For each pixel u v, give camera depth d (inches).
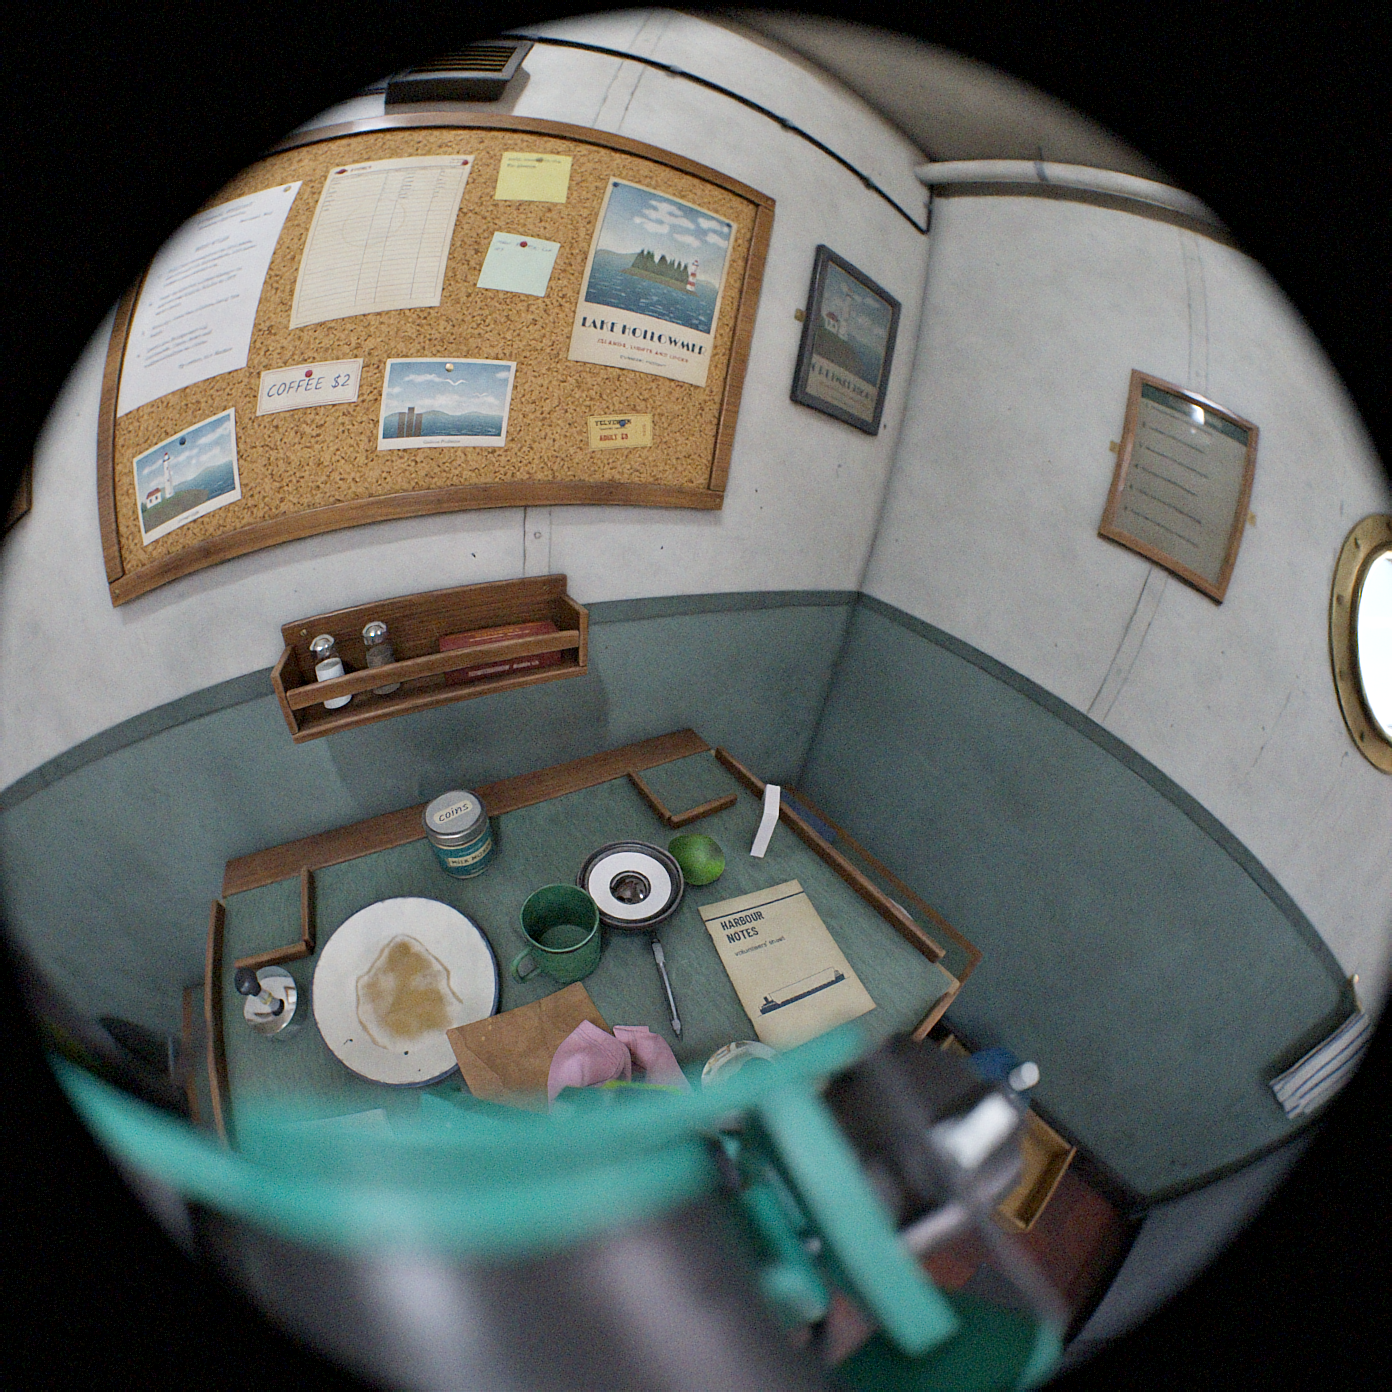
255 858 15.82
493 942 17.07
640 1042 14.34
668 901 18.83
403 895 16.92
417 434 12.59
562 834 23.22
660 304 14.23
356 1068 9.86
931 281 19.29
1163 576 16.05
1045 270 11.62
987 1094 2.14
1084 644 22.46
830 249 14.92
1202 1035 13.13
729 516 25.16
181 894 12.48
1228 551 11.07
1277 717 10.25
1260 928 10.61
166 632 8.55
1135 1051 18.87
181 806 11.66
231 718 12.82
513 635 18.98
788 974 18.07
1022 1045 29.80
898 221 14.62
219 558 9.08
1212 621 13.74
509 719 24.05
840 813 46.46
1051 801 26.87
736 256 13.72
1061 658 24.21
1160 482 13.75
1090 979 24.07
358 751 18.75
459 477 14.90
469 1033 12.57
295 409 8.40
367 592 15.34
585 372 15.01
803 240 14.39
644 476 20.10
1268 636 10.04
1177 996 16.42
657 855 20.89
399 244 6.14
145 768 9.31
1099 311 10.66
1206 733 15.51
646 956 18.12
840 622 38.48
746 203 11.22
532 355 13.20
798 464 25.59
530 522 18.47
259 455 8.39
